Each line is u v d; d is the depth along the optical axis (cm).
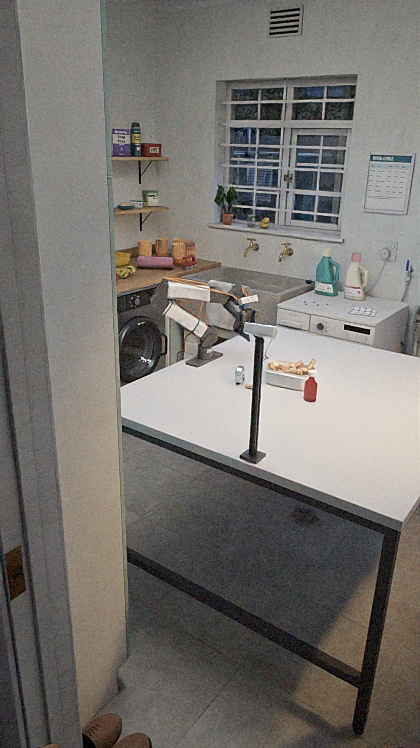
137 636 210.7
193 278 374.6
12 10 74.1
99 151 128.6
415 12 300.1
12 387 87.2
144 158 386.5
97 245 134.8
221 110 391.0
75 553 154.8
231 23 361.0
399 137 322.5
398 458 174.9
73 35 116.0
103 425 151.7
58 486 102.6
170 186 425.8
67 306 131.7
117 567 172.0
